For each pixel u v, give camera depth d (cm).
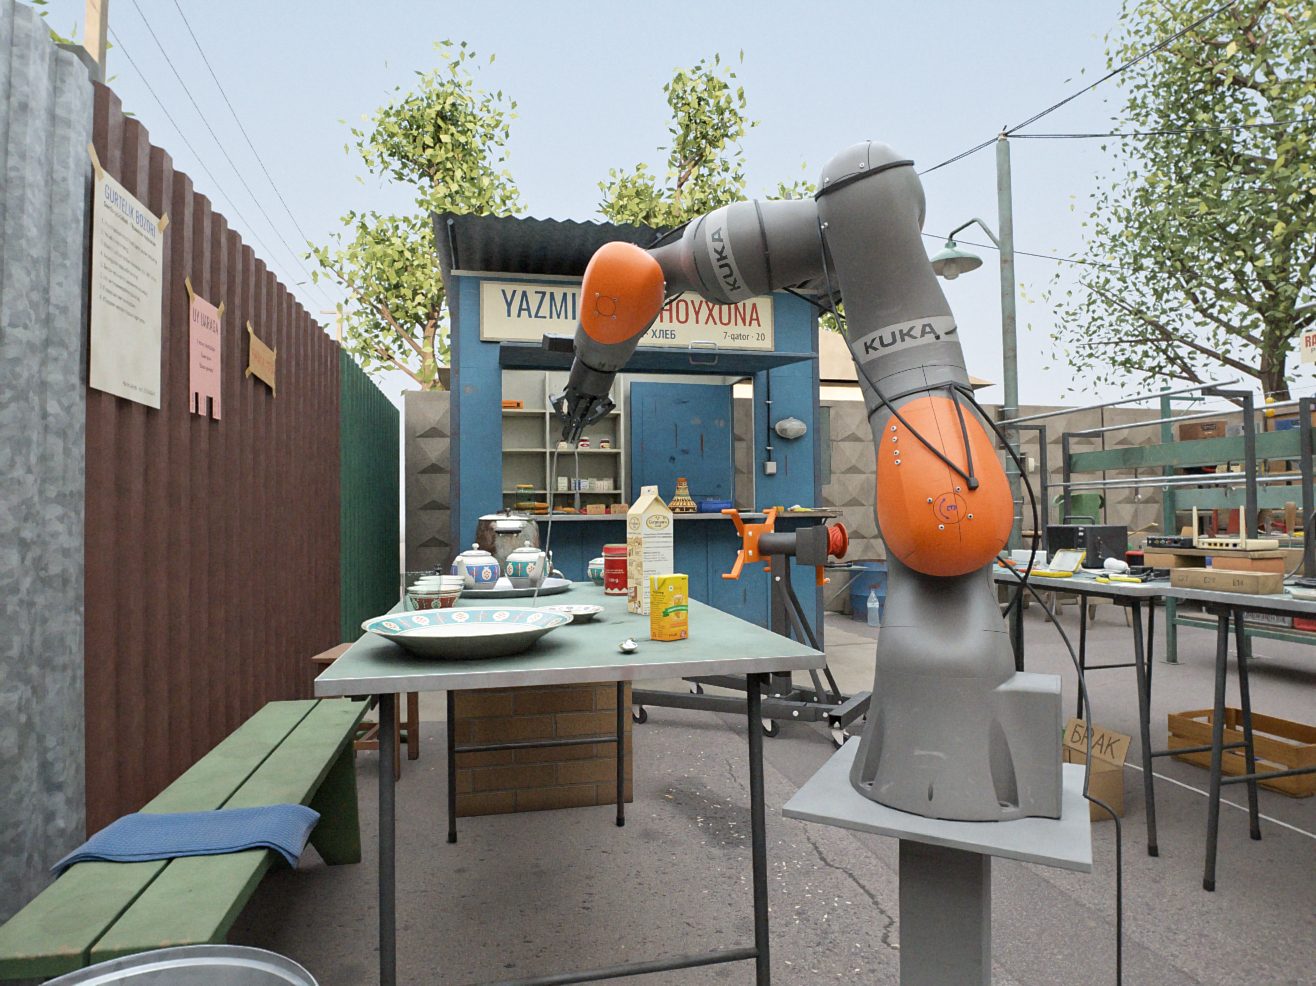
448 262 436.2
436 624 124.7
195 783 145.9
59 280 125.9
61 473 125.7
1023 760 86.8
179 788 143.1
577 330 121.1
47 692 123.2
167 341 168.3
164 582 166.3
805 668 108.1
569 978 107.0
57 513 125.1
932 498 85.5
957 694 88.2
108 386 140.9
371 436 458.6
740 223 102.7
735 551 446.1
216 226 200.9
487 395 418.6
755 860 114.4
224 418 205.0
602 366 122.3
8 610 112.1
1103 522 752.2
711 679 372.4
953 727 87.6
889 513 90.8
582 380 125.1
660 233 397.5
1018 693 88.2
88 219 137.0
